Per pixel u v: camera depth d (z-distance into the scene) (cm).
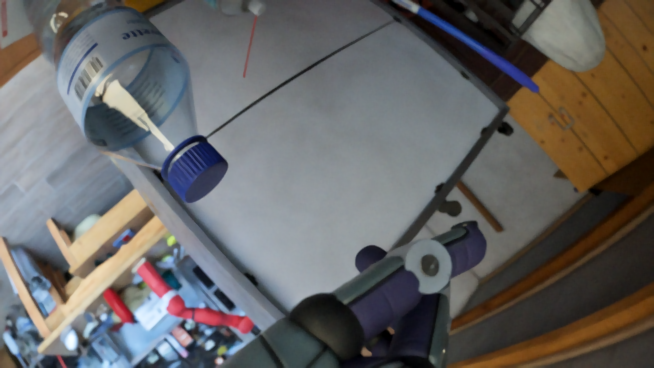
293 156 67.6
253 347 8.4
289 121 70.5
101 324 181.7
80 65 20.7
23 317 202.3
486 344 235.4
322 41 81.3
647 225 122.2
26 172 143.1
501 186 297.5
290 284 58.0
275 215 62.1
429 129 79.4
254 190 62.9
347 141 72.2
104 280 161.1
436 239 11.2
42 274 179.1
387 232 66.4
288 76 73.8
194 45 72.4
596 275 148.9
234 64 72.5
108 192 233.9
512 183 286.5
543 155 247.3
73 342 146.1
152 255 182.8
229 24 77.3
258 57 74.7
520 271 289.8
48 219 185.5
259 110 69.7
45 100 127.9
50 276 200.0
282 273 58.4
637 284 104.7
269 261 58.6
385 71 83.3
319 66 78.3
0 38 26.1
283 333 8.6
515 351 156.0
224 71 71.1
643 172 124.0
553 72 149.1
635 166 134.6
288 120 70.5
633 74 115.7
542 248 272.9
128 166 69.1
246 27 78.1
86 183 202.8
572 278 176.8
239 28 77.5
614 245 147.9
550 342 129.5
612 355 91.0
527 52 153.1
